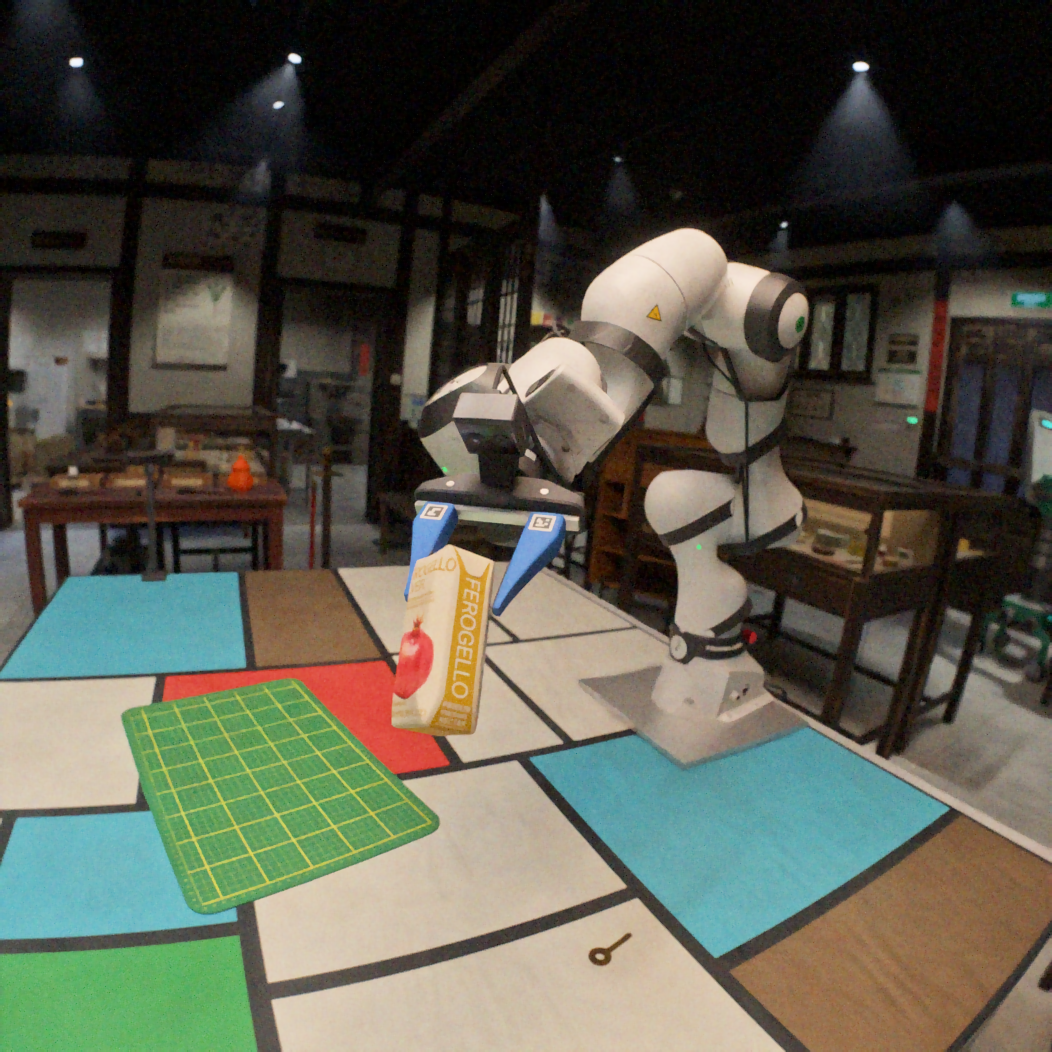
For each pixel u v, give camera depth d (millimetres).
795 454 5652
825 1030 392
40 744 665
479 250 3728
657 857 631
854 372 5007
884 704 2593
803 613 3933
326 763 752
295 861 567
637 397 637
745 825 690
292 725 831
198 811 614
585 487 637
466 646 336
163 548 2451
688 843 657
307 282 4785
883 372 4708
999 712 2484
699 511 884
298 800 668
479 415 391
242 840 583
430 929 507
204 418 2423
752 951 491
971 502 1956
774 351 679
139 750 703
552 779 777
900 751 2131
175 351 4403
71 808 567
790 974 459
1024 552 3705
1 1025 295
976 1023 368
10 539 3837
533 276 3200
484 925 519
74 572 3354
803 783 782
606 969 473
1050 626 2943
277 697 904
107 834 544
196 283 4353
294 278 4726
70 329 7830
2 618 2535
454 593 341
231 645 1072
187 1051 333
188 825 587
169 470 2370
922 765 2054
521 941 502
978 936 471
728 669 923
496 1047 387
